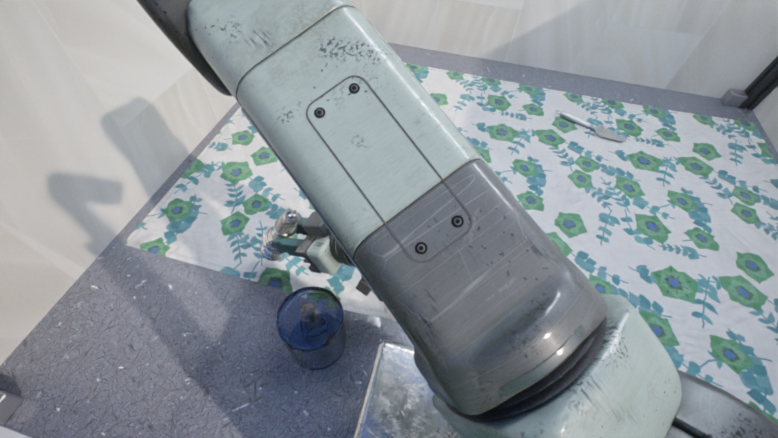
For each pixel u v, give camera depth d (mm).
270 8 163
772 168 899
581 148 924
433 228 147
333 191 151
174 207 768
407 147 152
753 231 772
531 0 1021
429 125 153
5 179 514
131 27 646
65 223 614
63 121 572
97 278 663
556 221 775
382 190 150
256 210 769
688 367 595
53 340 593
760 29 931
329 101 156
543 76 1129
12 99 500
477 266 144
